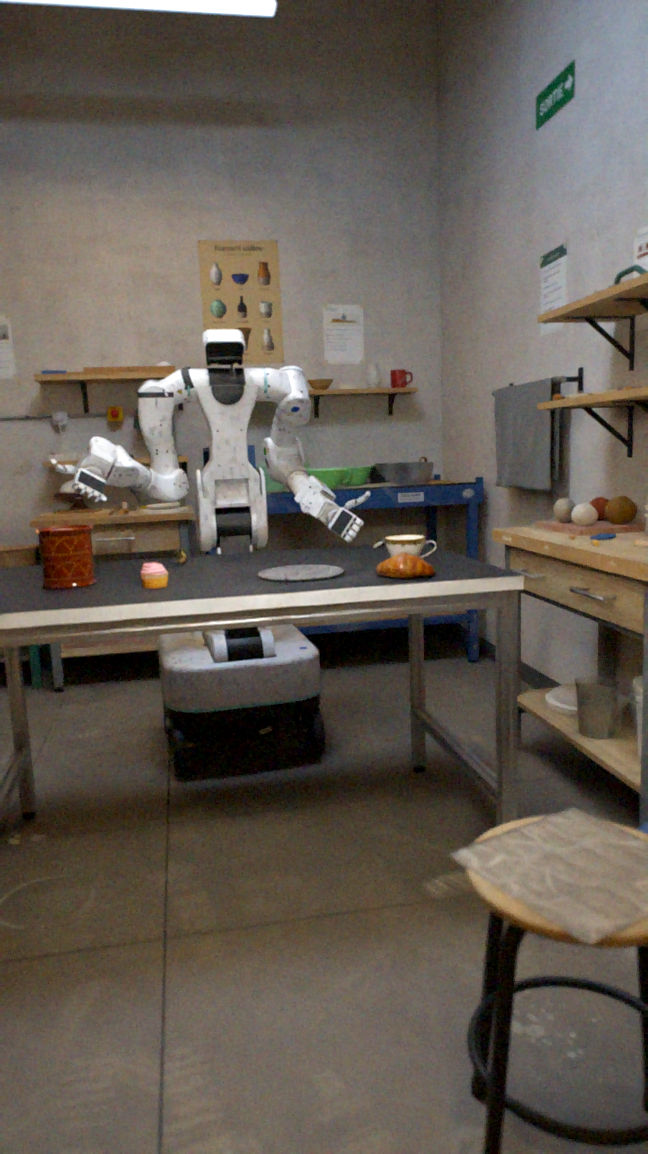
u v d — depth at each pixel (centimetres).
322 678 361.0
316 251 400.6
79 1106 126.7
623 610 190.5
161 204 384.1
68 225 378.0
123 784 251.9
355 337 410.6
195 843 211.5
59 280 380.9
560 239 286.9
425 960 159.3
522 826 115.0
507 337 337.4
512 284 329.0
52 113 369.6
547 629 318.7
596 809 221.7
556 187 287.2
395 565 174.6
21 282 378.0
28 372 384.6
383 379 416.6
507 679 177.9
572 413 286.9
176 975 157.8
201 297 393.8
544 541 222.9
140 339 391.7
